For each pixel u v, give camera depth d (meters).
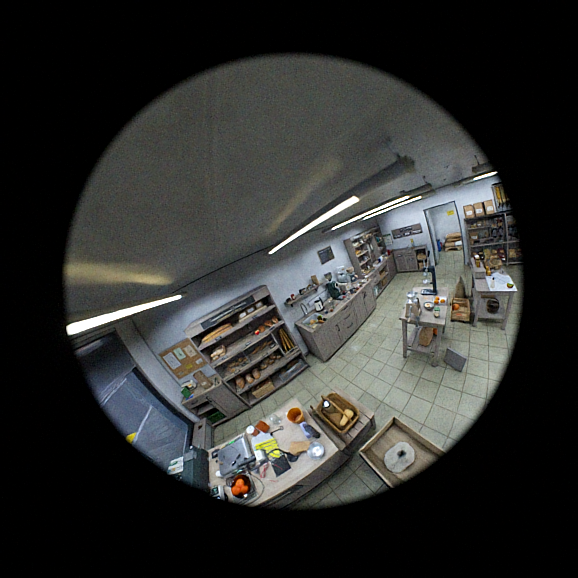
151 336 1.486
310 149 0.330
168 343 1.622
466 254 2.258
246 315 2.064
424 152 0.421
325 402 1.041
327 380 1.980
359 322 2.824
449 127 0.184
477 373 0.664
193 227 0.493
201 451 0.562
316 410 1.090
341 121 0.224
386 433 0.600
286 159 0.350
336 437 0.756
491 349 0.696
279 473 0.435
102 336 0.718
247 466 0.385
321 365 2.373
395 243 4.254
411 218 3.348
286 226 1.422
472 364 0.792
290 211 0.953
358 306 2.810
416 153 0.435
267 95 0.121
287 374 2.287
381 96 0.132
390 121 0.219
